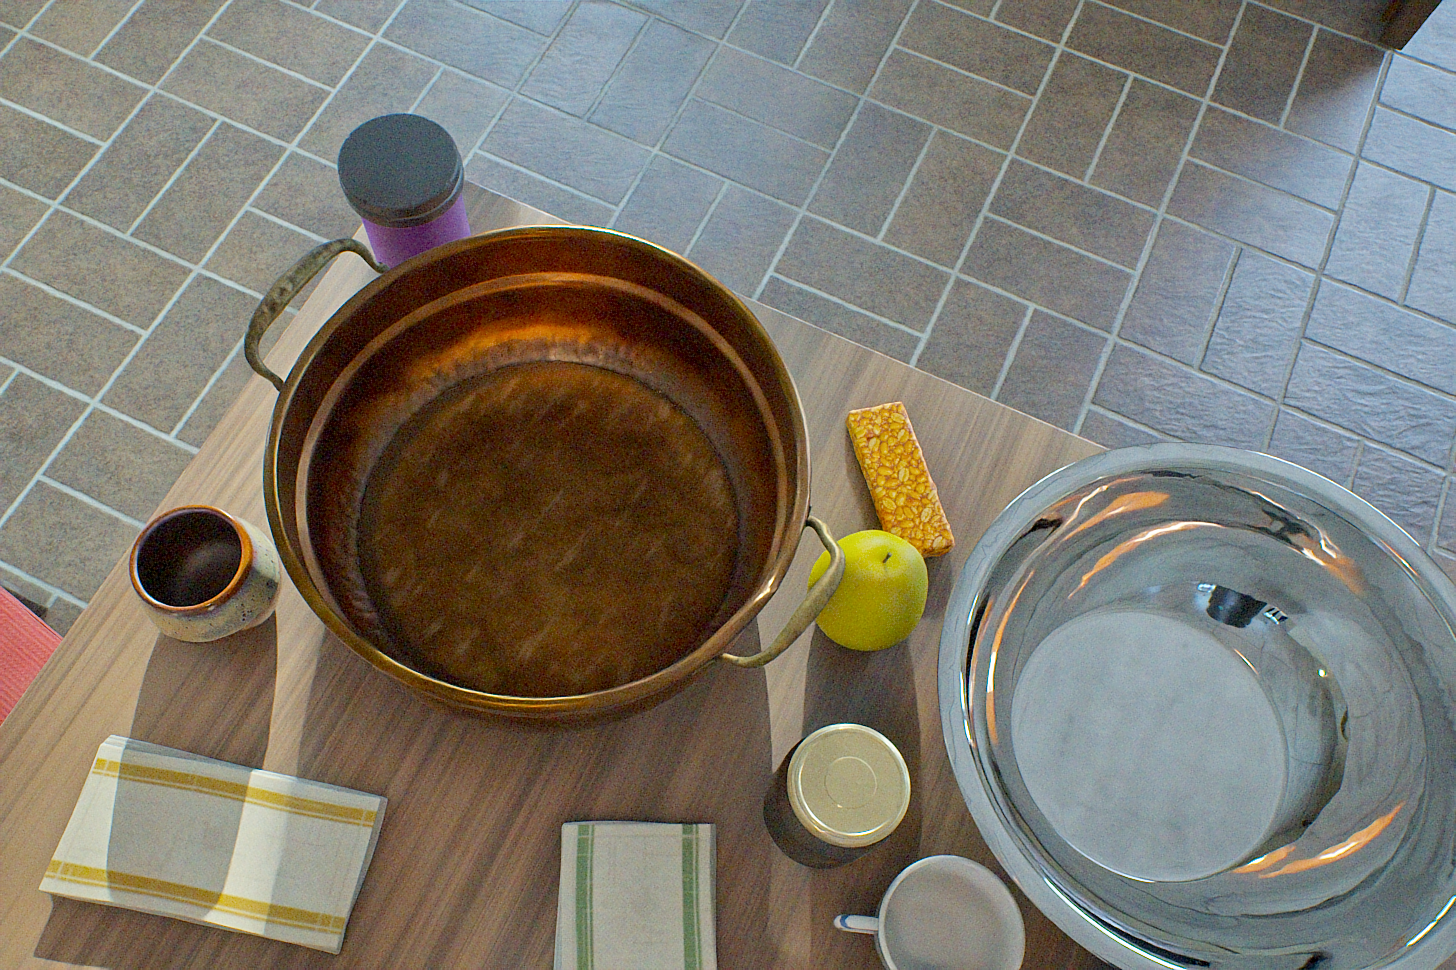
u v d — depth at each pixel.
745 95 1.895
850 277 1.769
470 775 0.714
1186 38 1.977
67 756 0.709
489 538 0.770
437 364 0.790
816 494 0.794
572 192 1.810
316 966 0.669
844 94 1.904
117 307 1.702
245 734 0.718
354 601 0.731
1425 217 1.852
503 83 1.886
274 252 1.748
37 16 1.902
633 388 0.808
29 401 1.639
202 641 0.703
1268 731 0.742
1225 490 0.706
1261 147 1.894
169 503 0.774
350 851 0.684
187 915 0.667
